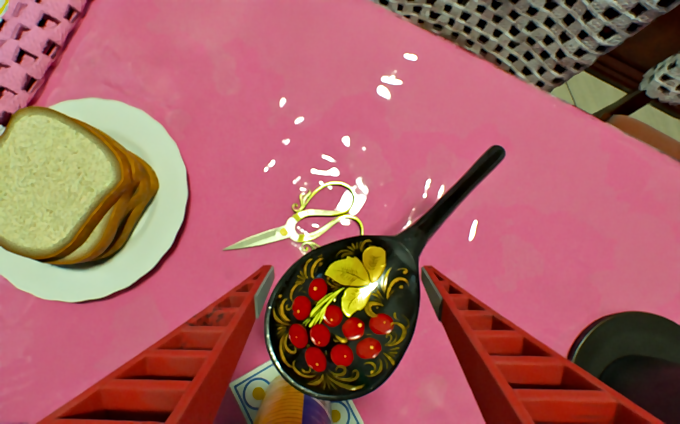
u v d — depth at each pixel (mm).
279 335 133
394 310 154
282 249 319
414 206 330
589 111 1193
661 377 261
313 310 150
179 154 309
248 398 291
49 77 337
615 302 322
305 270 148
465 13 580
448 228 328
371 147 337
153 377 92
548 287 322
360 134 339
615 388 285
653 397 254
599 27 460
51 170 258
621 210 330
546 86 574
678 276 326
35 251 249
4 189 256
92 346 300
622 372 288
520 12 520
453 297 120
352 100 342
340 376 134
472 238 327
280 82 344
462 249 325
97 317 304
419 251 165
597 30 464
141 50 345
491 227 329
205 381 81
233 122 336
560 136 334
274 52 347
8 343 298
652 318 312
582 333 317
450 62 339
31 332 300
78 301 286
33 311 303
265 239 314
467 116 338
